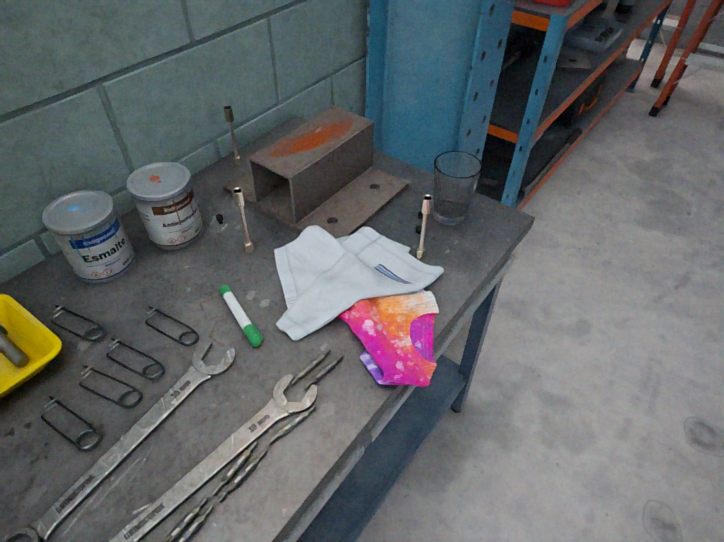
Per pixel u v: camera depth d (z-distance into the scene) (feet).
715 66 8.417
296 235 3.211
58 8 2.527
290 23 3.771
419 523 4.355
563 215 7.237
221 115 3.624
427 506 4.451
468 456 4.765
